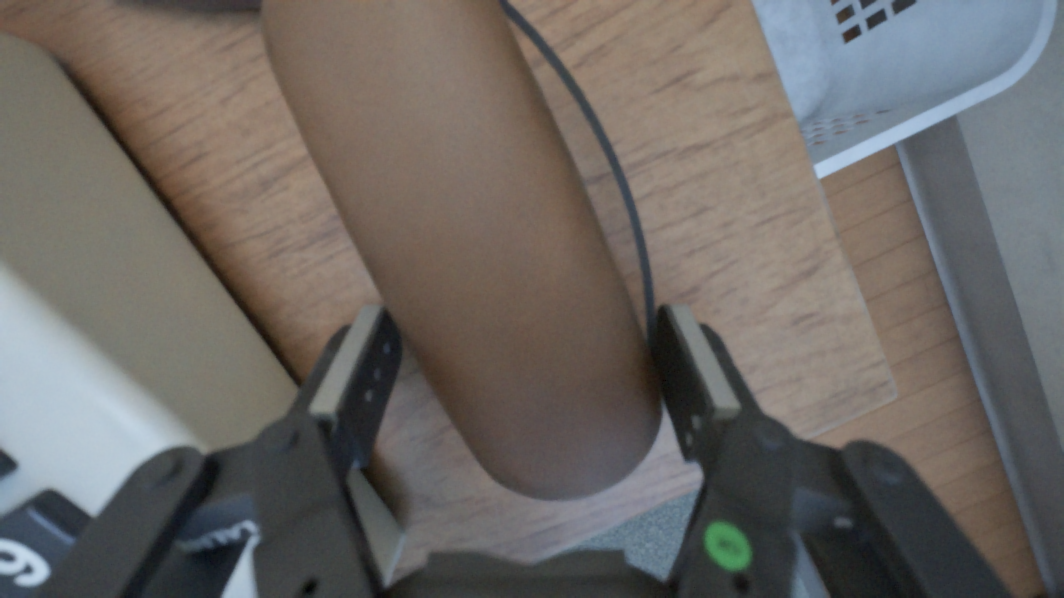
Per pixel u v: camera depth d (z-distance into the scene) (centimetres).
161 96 12.4
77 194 9.8
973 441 84.5
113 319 8.9
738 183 13.1
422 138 8.7
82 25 12.1
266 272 13.1
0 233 7.9
